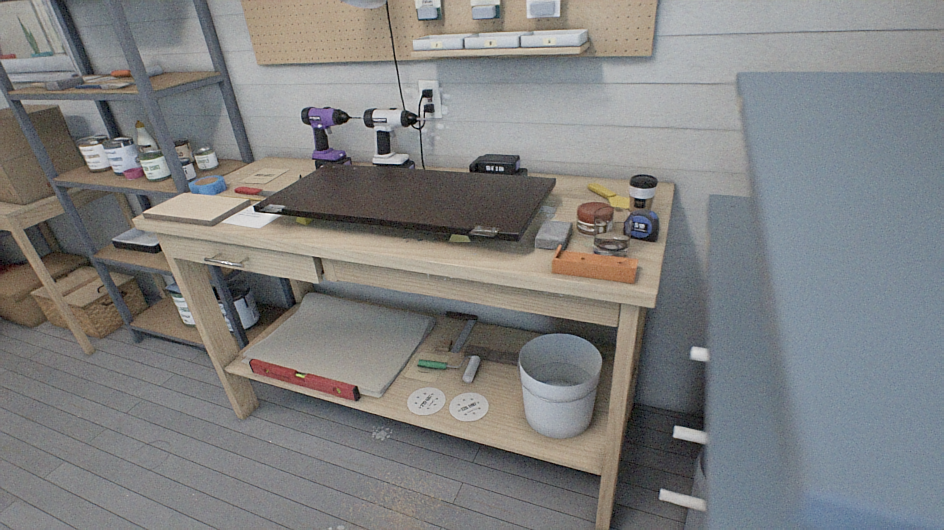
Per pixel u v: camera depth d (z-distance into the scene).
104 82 1.804
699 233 1.470
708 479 0.382
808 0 1.105
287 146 1.898
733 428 0.416
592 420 1.492
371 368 1.744
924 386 0.193
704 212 1.435
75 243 2.892
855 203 0.333
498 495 1.600
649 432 1.767
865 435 0.176
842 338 0.220
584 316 1.096
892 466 0.164
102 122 2.244
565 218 1.272
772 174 0.387
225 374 1.842
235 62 1.792
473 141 1.597
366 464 1.742
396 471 1.708
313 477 1.711
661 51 1.268
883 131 0.455
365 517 1.567
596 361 1.443
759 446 0.399
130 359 2.355
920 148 0.412
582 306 1.085
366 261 1.212
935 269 0.260
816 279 0.261
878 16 1.072
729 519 0.349
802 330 0.227
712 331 0.525
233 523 1.580
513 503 1.572
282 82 1.757
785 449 0.190
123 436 1.935
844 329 0.225
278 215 1.430
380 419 1.918
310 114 1.632
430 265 1.141
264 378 1.765
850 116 0.502
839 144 0.434
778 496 0.360
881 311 0.234
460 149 1.628
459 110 1.560
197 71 1.879
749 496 0.362
